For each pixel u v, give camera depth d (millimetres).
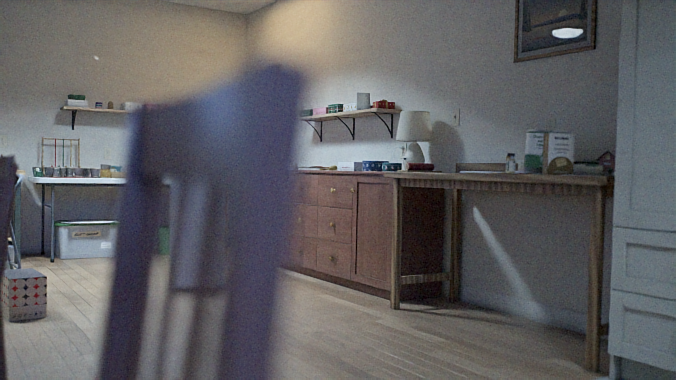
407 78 4794
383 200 4293
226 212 393
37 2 6065
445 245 4439
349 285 4682
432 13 4556
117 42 6474
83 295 4203
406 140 4595
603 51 3401
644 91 2569
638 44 2591
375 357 2950
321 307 4005
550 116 3690
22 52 6014
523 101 3858
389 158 4980
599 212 2774
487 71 4107
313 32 5967
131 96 6570
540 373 2768
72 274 5002
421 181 3793
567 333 3488
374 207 4380
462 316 3845
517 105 3897
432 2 4557
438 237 4406
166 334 578
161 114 636
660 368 2576
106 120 6448
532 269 3799
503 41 3993
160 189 660
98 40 6374
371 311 3924
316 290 4572
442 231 4423
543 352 3100
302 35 6142
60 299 4060
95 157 6405
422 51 4648
